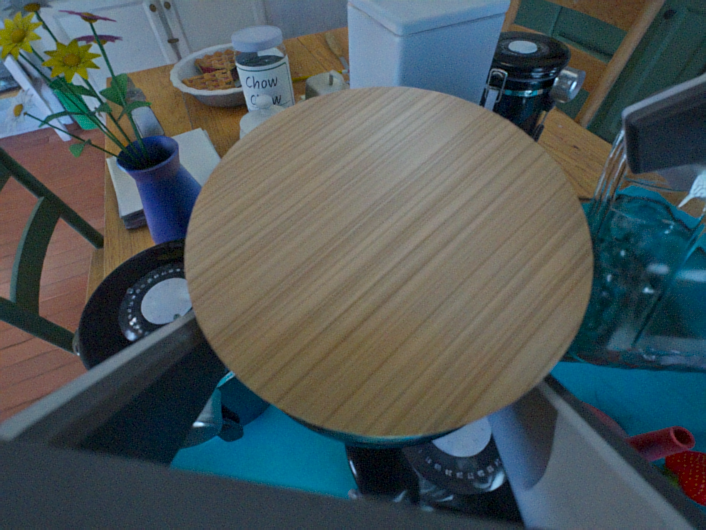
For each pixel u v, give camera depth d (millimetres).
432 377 65
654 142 99
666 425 314
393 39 329
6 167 696
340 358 68
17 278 627
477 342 67
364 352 68
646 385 336
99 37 304
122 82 324
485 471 173
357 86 442
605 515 50
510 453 79
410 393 64
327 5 2316
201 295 76
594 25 1504
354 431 62
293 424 329
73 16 1564
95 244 897
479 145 90
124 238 491
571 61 823
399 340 68
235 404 281
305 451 315
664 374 341
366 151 92
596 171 533
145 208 375
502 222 79
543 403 69
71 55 248
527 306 70
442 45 343
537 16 1736
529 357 65
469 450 178
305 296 74
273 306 74
